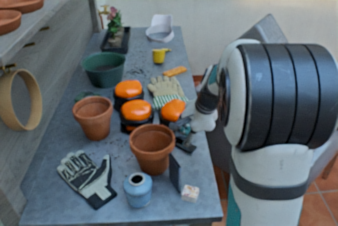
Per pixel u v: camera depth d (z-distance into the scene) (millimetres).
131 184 704
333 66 220
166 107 956
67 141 964
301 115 219
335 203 1711
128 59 1489
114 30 1511
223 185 1864
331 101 215
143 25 2612
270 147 235
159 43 1660
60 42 1200
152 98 1176
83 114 972
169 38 1654
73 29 1391
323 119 219
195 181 813
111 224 714
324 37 2762
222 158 1531
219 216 718
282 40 2126
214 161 1602
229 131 252
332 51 2859
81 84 1283
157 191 786
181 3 2509
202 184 803
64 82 1234
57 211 734
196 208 737
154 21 1761
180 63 1438
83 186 777
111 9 1557
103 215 724
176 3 2507
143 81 1294
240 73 226
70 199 766
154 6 2513
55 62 1135
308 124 222
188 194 749
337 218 1622
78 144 951
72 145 947
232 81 236
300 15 2618
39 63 981
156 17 1776
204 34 2693
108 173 816
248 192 259
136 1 2479
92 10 1744
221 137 1463
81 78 1330
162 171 826
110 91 1228
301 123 221
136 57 1507
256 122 222
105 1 2464
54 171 852
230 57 252
